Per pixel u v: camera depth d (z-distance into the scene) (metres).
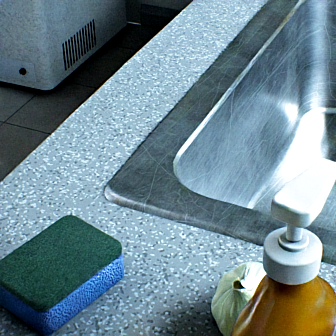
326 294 0.434
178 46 0.876
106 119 0.756
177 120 0.744
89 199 0.655
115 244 0.561
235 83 0.804
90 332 0.535
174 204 0.642
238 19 0.930
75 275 0.536
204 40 0.886
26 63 2.493
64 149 0.717
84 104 0.780
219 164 0.799
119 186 0.662
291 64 0.971
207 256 0.594
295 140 1.018
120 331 0.535
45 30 2.408
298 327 0.412
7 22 2.431
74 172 0.687
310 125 1.046
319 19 1.003
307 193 0.387
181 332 0.532
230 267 0.584
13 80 2.565
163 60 0.850
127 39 2.902
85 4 2.588
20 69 2.504
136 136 0.730
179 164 0.702
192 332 0.532
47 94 2.592
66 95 2.582
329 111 1.071
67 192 0.664
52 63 2.491
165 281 0.574
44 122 2.451
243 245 0.603
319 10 0.996
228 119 0.799
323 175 0.399
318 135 1.026
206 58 0.851
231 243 0.605
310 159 0.982
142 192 0.657
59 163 0.699
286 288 0.408
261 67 0.866
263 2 0.969
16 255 0.554
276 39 0.898
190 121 0.744
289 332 0.410
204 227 0.620
